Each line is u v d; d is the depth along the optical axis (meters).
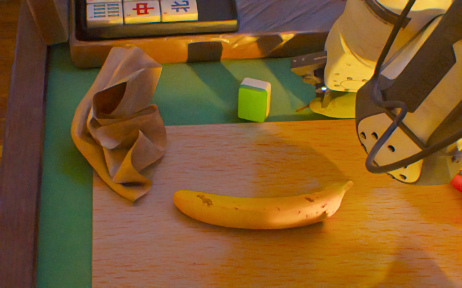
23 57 1.208
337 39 1.005
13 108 1.148
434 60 0.716
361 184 1.097
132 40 1.195
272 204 1.037
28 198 1.057
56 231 1.044
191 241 1.038
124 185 1.074
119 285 0.998
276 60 1.233
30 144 1.110
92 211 1.064
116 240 1.036
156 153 1.080
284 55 1.232
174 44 1.202
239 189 1.088
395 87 0.777
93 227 1.047
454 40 0.687
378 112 0.808
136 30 1.196
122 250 1.028
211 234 1.045
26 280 0.986
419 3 0.834
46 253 1.025
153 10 1.200
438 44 0.703
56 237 1.039
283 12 1.286
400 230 1.054
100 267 1.012
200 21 1.200
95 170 1.101
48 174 1.098
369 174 1.107
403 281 1.009
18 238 1.021
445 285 1.007
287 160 1.118
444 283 1.009
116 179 1.064
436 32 0.702
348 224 1.058
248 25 1.267
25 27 1.246
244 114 1.155
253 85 1.139
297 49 1.227
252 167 1.110
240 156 1.120
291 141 1.138
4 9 2.529
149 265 1.016
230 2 1.249
